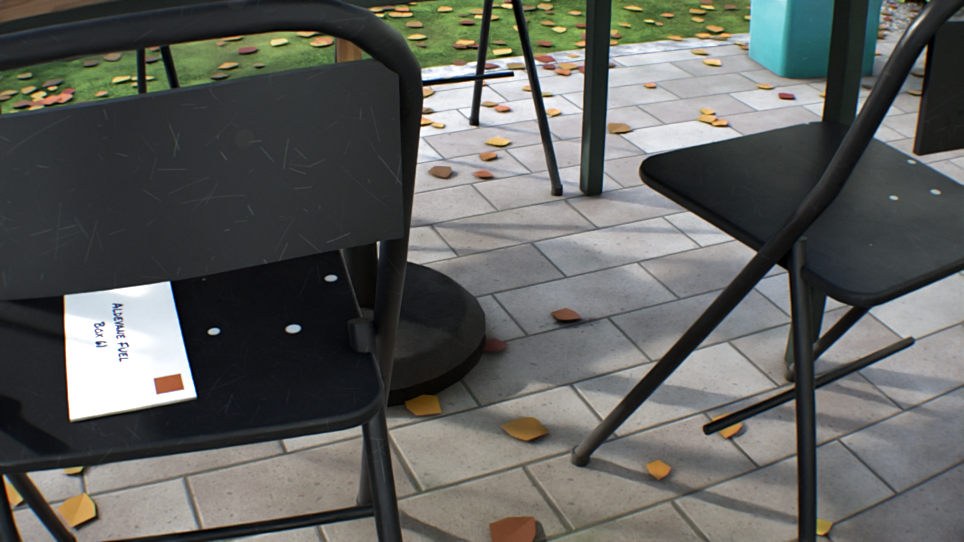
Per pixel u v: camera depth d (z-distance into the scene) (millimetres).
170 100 568
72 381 800
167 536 993
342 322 890
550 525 1309
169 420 763
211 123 584
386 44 596
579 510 1334
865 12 1328
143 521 1301
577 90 2797
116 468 1397
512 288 1851
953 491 1321
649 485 1375
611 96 2756
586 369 1625
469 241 2011
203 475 1391
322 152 620
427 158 2375
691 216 2107
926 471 1366
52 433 742
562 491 1369
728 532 1285
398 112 628
